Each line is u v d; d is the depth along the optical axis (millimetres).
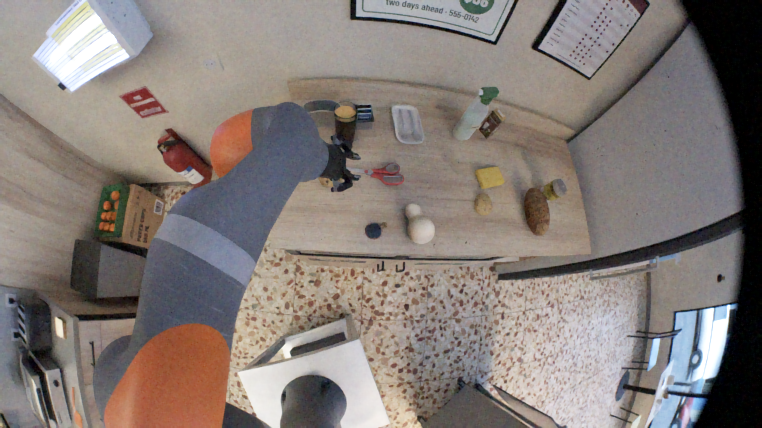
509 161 704
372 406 688
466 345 1358
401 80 716
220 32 528
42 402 325
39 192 749
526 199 623
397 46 578
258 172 262
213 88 773
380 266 1278
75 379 571
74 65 372
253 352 1437
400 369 1357
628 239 405
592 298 1291
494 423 734
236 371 1404
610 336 1129
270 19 504
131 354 142
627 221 413
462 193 683
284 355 1301
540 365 1226
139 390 121
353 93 758
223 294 224
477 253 634
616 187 468
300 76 737
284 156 280
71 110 676
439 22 452
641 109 254
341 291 1516
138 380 126
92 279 985
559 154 703
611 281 1288
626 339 1047
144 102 783
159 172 1525
